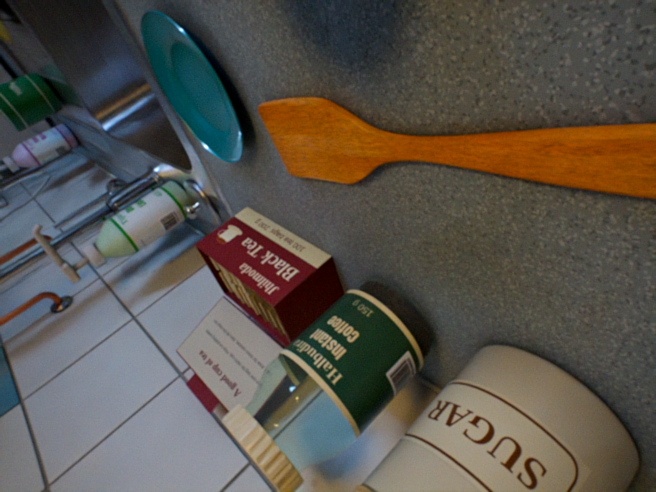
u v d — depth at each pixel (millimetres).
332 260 405
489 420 245
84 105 789
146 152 676
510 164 188
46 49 736
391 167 261
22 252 830
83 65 767
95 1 748
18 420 550
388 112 235
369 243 336
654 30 135
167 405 494
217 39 319
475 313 289
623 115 153
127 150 754
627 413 243
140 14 389
